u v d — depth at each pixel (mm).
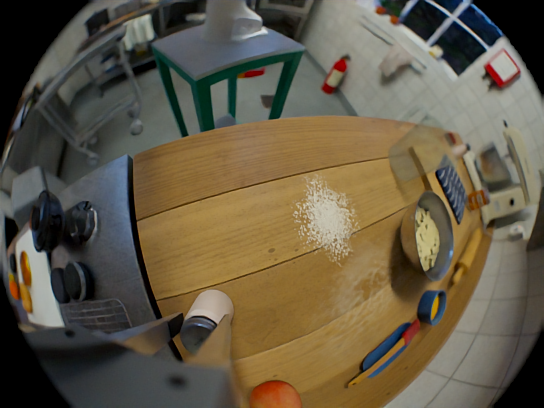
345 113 1643
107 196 207
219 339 89
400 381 196
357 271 280
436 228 303
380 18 676
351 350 244
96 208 196
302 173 299
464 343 171
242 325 221
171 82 498
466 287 329
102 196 204
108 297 172
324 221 286
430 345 242
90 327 129
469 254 339
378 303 276
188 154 259
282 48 372
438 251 290
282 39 392
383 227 314
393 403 154
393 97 1086
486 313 182
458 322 244
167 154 250
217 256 237
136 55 1008
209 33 299
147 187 231
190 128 1209
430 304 263
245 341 215
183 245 228
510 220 371
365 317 264
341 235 288
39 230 81
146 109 1150
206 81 320
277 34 400
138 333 73
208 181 257
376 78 1138
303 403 198
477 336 152
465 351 148
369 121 384
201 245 235
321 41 1448
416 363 218
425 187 382
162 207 231
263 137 297
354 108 1559
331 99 1653
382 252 301
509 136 237
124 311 176
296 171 295
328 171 311
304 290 253
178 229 231
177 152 255
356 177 324
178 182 246
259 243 255
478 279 308
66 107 585
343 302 262
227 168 269
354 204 308
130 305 182
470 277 352
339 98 1687
